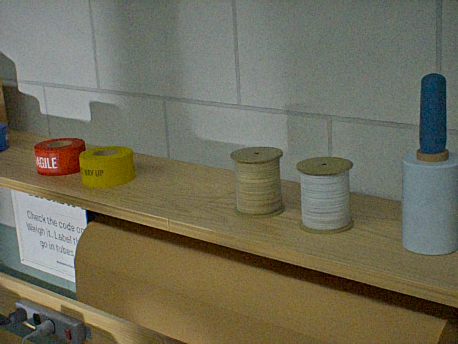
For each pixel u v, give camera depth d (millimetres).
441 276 1024
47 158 1568
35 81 1930
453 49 1212
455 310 1111
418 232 1087
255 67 1473
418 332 1102
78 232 1965
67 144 1628
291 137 1459
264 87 1471
